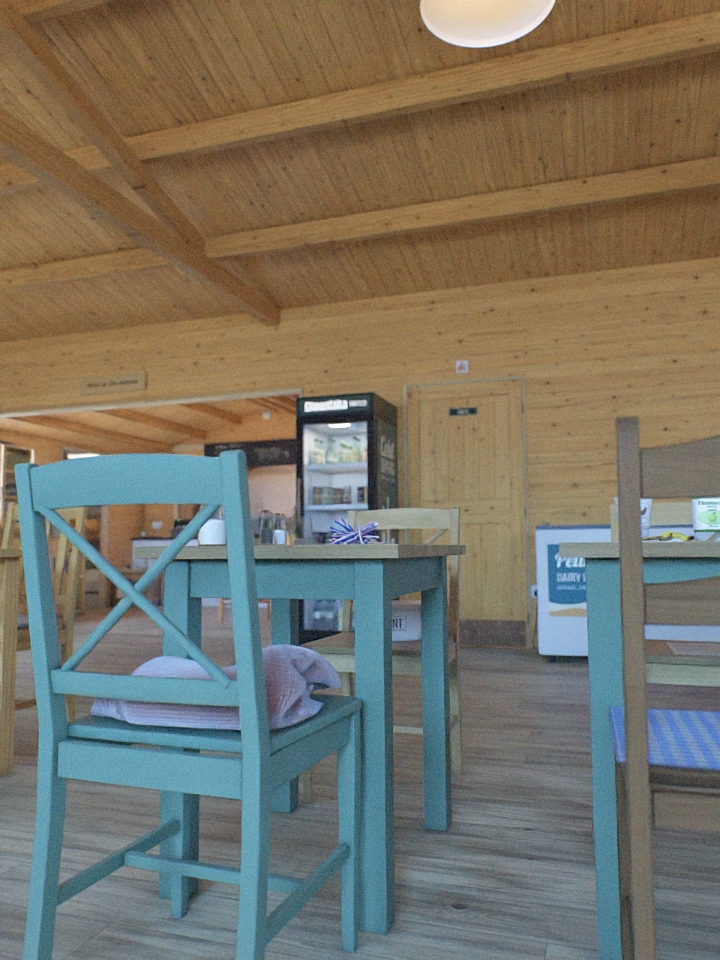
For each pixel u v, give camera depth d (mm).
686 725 1183
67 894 1213
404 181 4702
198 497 1057
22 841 1898
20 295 6338
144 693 1114
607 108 4056
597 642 1368
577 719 3191
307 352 6138
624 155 4368
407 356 5858
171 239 4725
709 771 943
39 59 3664
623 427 900
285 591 1557
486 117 4173
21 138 3524
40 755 1191
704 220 4853
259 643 1069
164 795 1599
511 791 2257
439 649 1986
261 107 4218
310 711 1236
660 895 1578
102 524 9675
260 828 1052
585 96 3991
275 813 2085
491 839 1887
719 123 4102
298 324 6185
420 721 3176
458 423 5683
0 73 4119
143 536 10418
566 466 5404
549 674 4322
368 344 5972
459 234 5160
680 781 943
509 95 4019
